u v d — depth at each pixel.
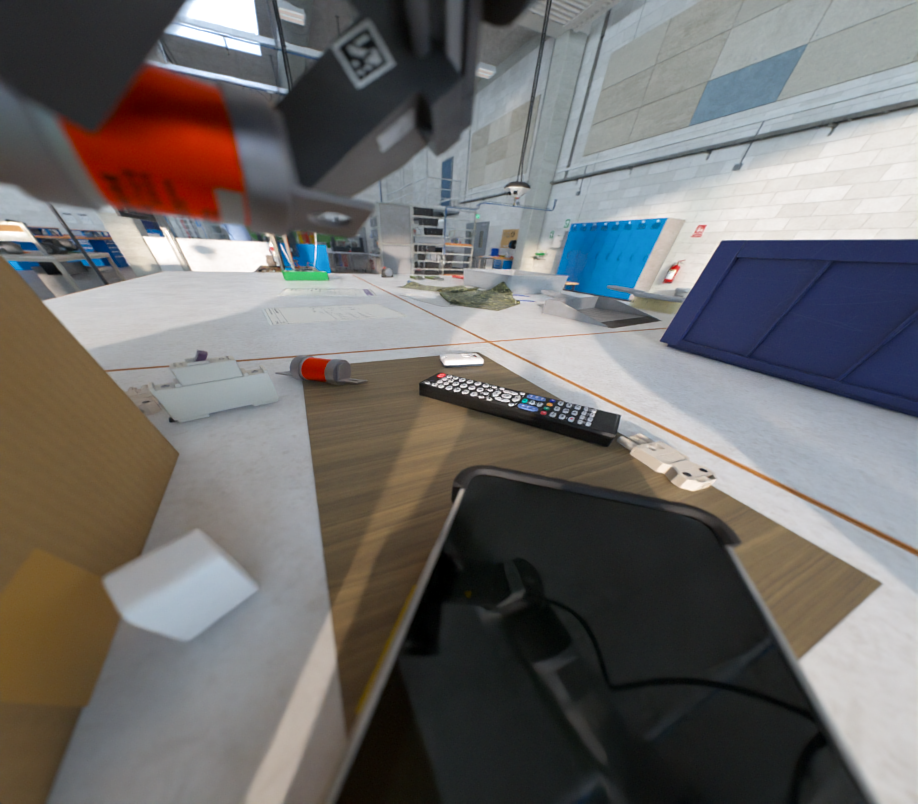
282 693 0.110
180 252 4.079
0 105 0.053
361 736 0.082
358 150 0.100
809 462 0.254
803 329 0.404
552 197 7.797
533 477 0.175
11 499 0.102
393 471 0.220
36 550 0.104
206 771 0.093
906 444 0.288
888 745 0.105
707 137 4.828
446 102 0.095
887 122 3.430
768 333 0.434
